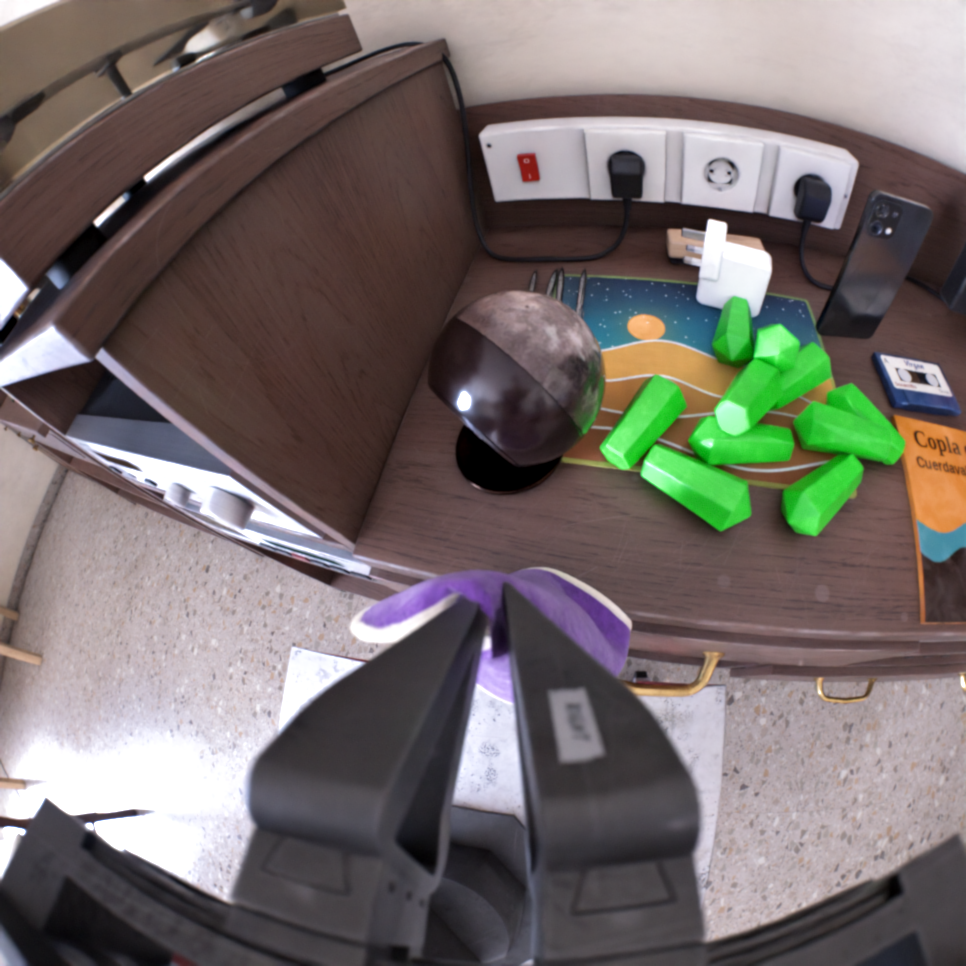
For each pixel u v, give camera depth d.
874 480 0.240
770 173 0.291
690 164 0.312
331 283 0.249
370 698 0.058
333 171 0.222
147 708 1.001
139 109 0.107
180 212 0.127
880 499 0.232
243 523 0.295
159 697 1.016
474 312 0.233
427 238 0.358
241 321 0.187
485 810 0.304
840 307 0.277
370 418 0.320
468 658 0.086
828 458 0.258
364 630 0.102
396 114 0.265
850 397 0.240
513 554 0.286
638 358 0.340
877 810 0.472
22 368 0.140
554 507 0.295
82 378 0.383
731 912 0.470
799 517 0.224
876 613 0.198
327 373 0.263
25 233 0.082
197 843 0.744
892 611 0.194
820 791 0.563
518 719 0.079
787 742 0.653
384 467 0.346
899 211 0.175
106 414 0.343
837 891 0.395
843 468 0.225
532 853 0.058
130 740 0.946
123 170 0.117
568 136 0.333
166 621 1.155
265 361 0.209
